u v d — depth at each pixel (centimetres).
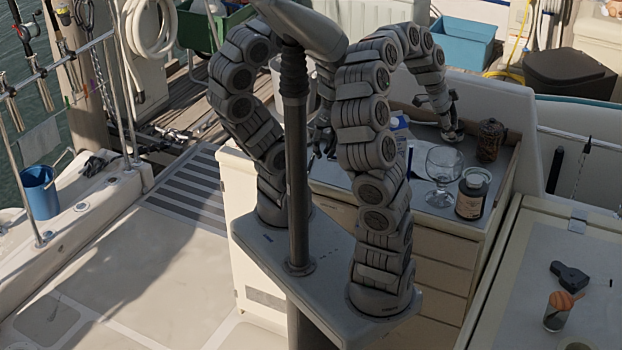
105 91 349.0
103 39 283.2
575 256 197.3
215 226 310.9
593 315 175.4
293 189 151.9
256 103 157.6
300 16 122.6
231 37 152.3
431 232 189.8
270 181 174.9
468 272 190.8
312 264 168.5
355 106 129.7
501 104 214.0
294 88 136.3
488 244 195.9
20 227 286.2
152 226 311.3
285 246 175.5
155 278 280.8
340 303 157.5
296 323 177.1
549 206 219.7
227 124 158.0
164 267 286.9
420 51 151.6
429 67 158.8
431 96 165.2
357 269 151.6
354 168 132.9
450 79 218.7
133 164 329.8
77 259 290.2
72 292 271.7
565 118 255.6
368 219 138.0
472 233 182.3
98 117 359.8
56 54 332.4
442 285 198.6
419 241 193.7
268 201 181.2
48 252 275.6
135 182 325.2
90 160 320.7
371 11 458.9
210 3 406.2
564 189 271.1
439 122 226.3
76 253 293.2
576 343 162.6
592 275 189.5
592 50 388.7
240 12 402.7
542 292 184.7
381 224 137.3
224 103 152.0
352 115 129.7
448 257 191.5
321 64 167.6
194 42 411.7
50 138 267.1
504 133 210.6
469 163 208.8
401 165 136.7
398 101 233.1
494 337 171.1
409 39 145.9
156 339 250.9
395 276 147.3
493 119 203.7
